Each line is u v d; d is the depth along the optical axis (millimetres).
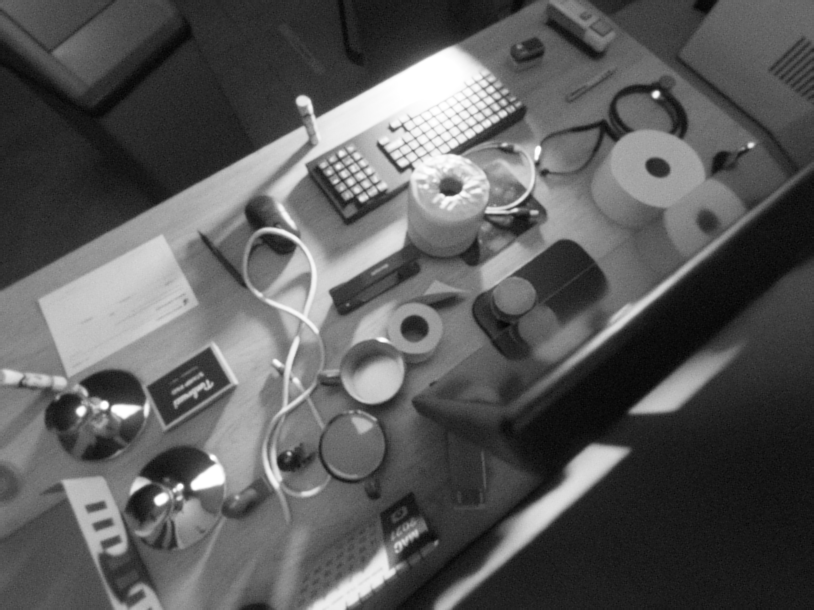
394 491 472
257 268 564
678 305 106
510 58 677
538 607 282
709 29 670
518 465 100
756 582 190
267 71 1656
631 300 119
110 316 539
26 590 433
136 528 399
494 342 346
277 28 1738
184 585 439
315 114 1585
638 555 261
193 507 449
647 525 282
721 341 505
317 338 523
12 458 480
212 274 560
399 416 500
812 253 571
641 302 111
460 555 455
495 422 102
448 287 541
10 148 1522
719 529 234
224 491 464
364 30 1112
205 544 453
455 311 546
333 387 511
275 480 469
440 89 646
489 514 465
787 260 112
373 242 579
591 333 114
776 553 196
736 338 480
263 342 529
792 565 185
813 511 203
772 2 585
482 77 649
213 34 1724
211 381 496
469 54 700
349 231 584
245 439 490
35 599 430
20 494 467
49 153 1515
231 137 1183
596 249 578
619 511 321
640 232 397
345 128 645
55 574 438
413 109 627
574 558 305
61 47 742
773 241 113
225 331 534
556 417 97
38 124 1560
